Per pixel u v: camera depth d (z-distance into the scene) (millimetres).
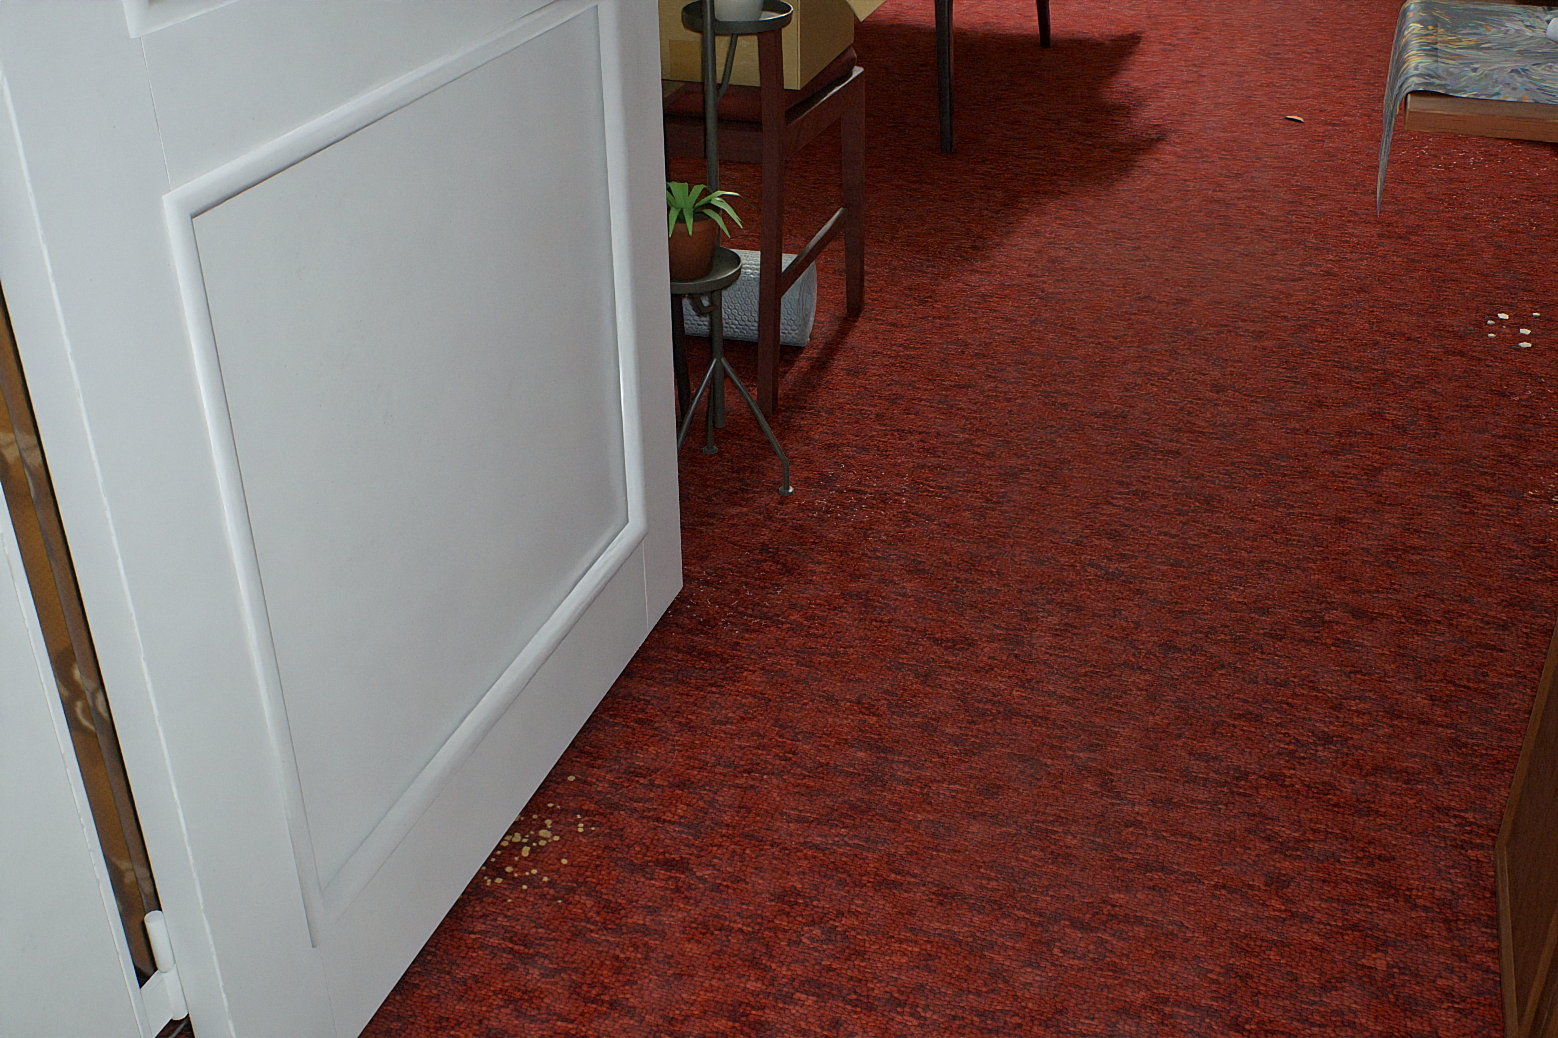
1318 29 4685
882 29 4712
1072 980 1527
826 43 2537
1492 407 2566
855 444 2469
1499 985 1519
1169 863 1665
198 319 1086
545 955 1558
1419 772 1788
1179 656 1982
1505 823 1531
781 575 2147
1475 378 2658
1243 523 2258
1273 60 4391
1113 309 2915
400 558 1431
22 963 1065
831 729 1860
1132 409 2567
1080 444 2465
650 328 1865
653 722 1874
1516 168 3589
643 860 1673
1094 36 4628
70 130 958
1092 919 1596
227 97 1089
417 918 1537
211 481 1136
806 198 3442
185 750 1155
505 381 1571
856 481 2368
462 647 1570
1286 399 2595
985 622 2048
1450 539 2218
